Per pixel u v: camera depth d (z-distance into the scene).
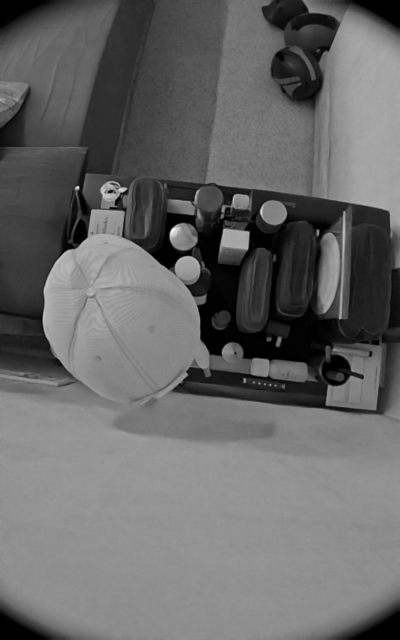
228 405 0.616
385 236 0.561
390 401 0.676
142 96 1.402
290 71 1.251
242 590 0.130
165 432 0.382
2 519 0.158
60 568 0.129
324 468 0.308
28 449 0.267
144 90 1.405
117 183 0.717
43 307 0.720
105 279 0.310
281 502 0.226
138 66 1.167
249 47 1.431
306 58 1.219
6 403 0.412
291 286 0.586
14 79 0.846
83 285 0.311
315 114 1.388
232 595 0.126
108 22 0.863
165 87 1.407
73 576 0.126
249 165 1.371
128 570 0.136
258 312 0.590
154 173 1.366
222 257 0.653
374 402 0.673
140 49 1.149
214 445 0.353
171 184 0.720
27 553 0.134
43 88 0.842
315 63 1.236
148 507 0.200
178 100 1.400
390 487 0.265
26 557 0.131
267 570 0.146
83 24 0.865
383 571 0.144
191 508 0.205
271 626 0.108
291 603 0.122
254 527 0.188
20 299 0.714
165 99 1.400
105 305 0.304
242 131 1.386
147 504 0.204
